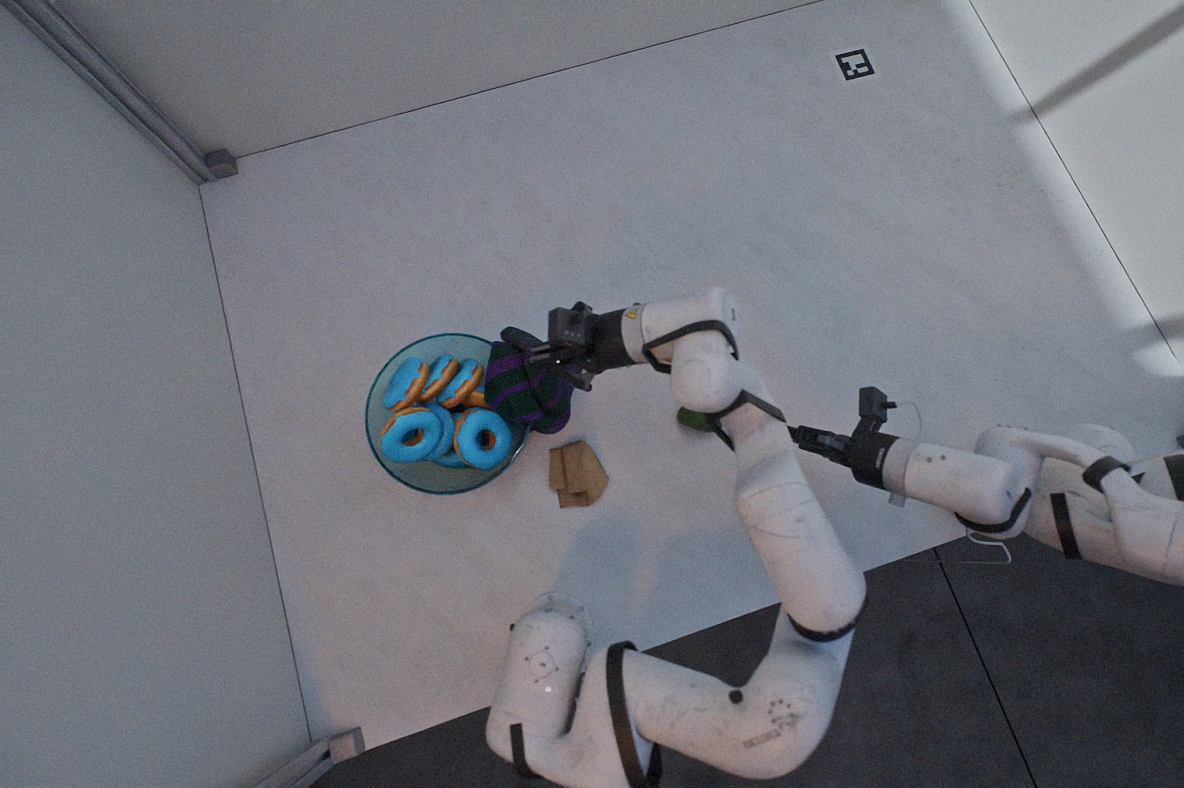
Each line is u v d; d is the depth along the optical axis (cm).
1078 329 118.8
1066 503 80.0
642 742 69.2
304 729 99.4
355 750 96.7
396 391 94.0
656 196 124.4
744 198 124.6
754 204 124.3
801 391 115.2
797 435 88.8
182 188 116.6
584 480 106.7
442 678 102.7
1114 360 117.5
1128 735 171.4
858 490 111.0
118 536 73.1
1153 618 178.8
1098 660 175.9
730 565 107.6
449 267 120.2
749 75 131.6
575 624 78.2
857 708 172.1
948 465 75.6
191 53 101.5
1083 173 124.0
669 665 71.7
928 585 180.2
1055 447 74.4
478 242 121.5
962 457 75.6
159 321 95.4
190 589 82.8
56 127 85.6
